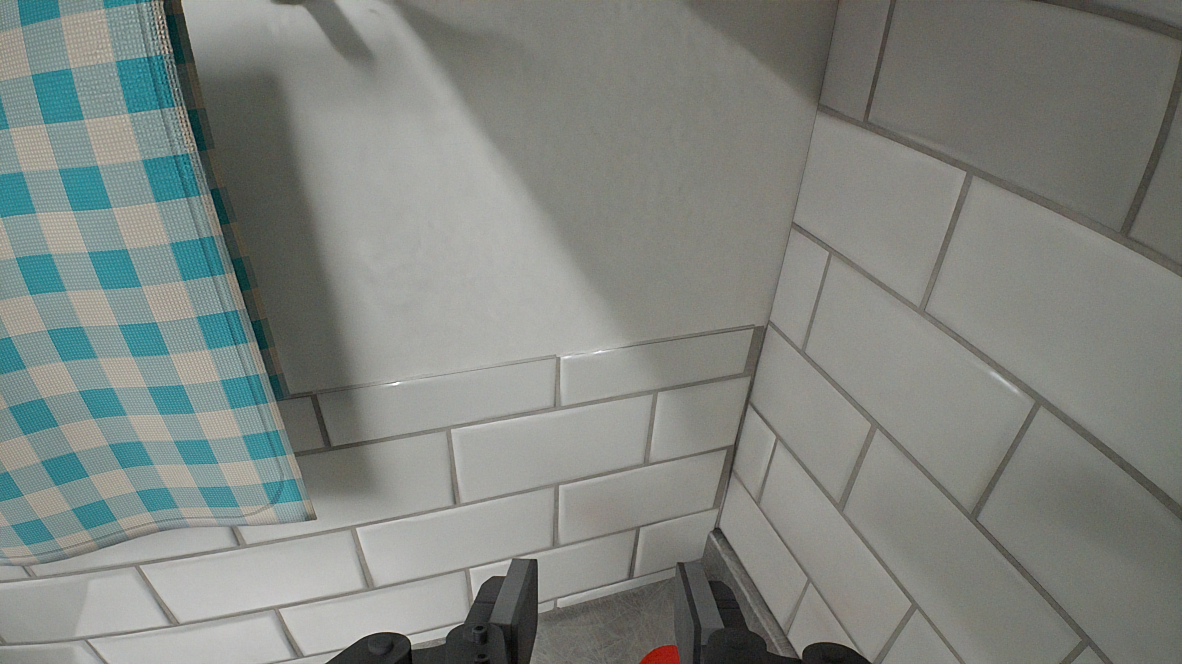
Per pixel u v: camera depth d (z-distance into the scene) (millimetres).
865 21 299
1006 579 263
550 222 339
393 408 368
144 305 223
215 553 389
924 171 282
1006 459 260
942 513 299
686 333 419
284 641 458
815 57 333
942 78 261
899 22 278
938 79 263
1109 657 212
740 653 115
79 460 256
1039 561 245
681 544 555
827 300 367
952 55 253
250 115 261
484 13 270
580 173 329
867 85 308
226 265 227
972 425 275
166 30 180
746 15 308
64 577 358
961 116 255
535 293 362
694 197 360
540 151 315
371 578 450
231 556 393
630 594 565
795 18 317
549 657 509
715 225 376
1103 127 196
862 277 337
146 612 396
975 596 282
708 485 517
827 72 334
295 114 267
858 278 338
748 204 375
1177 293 179
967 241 264
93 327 224
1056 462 234
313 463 372
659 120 326
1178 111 167
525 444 421
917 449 312
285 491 296
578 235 349
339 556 425
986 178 251
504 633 128
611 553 528
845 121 330
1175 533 185
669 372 427
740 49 317
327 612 454
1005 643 265
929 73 268
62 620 375
